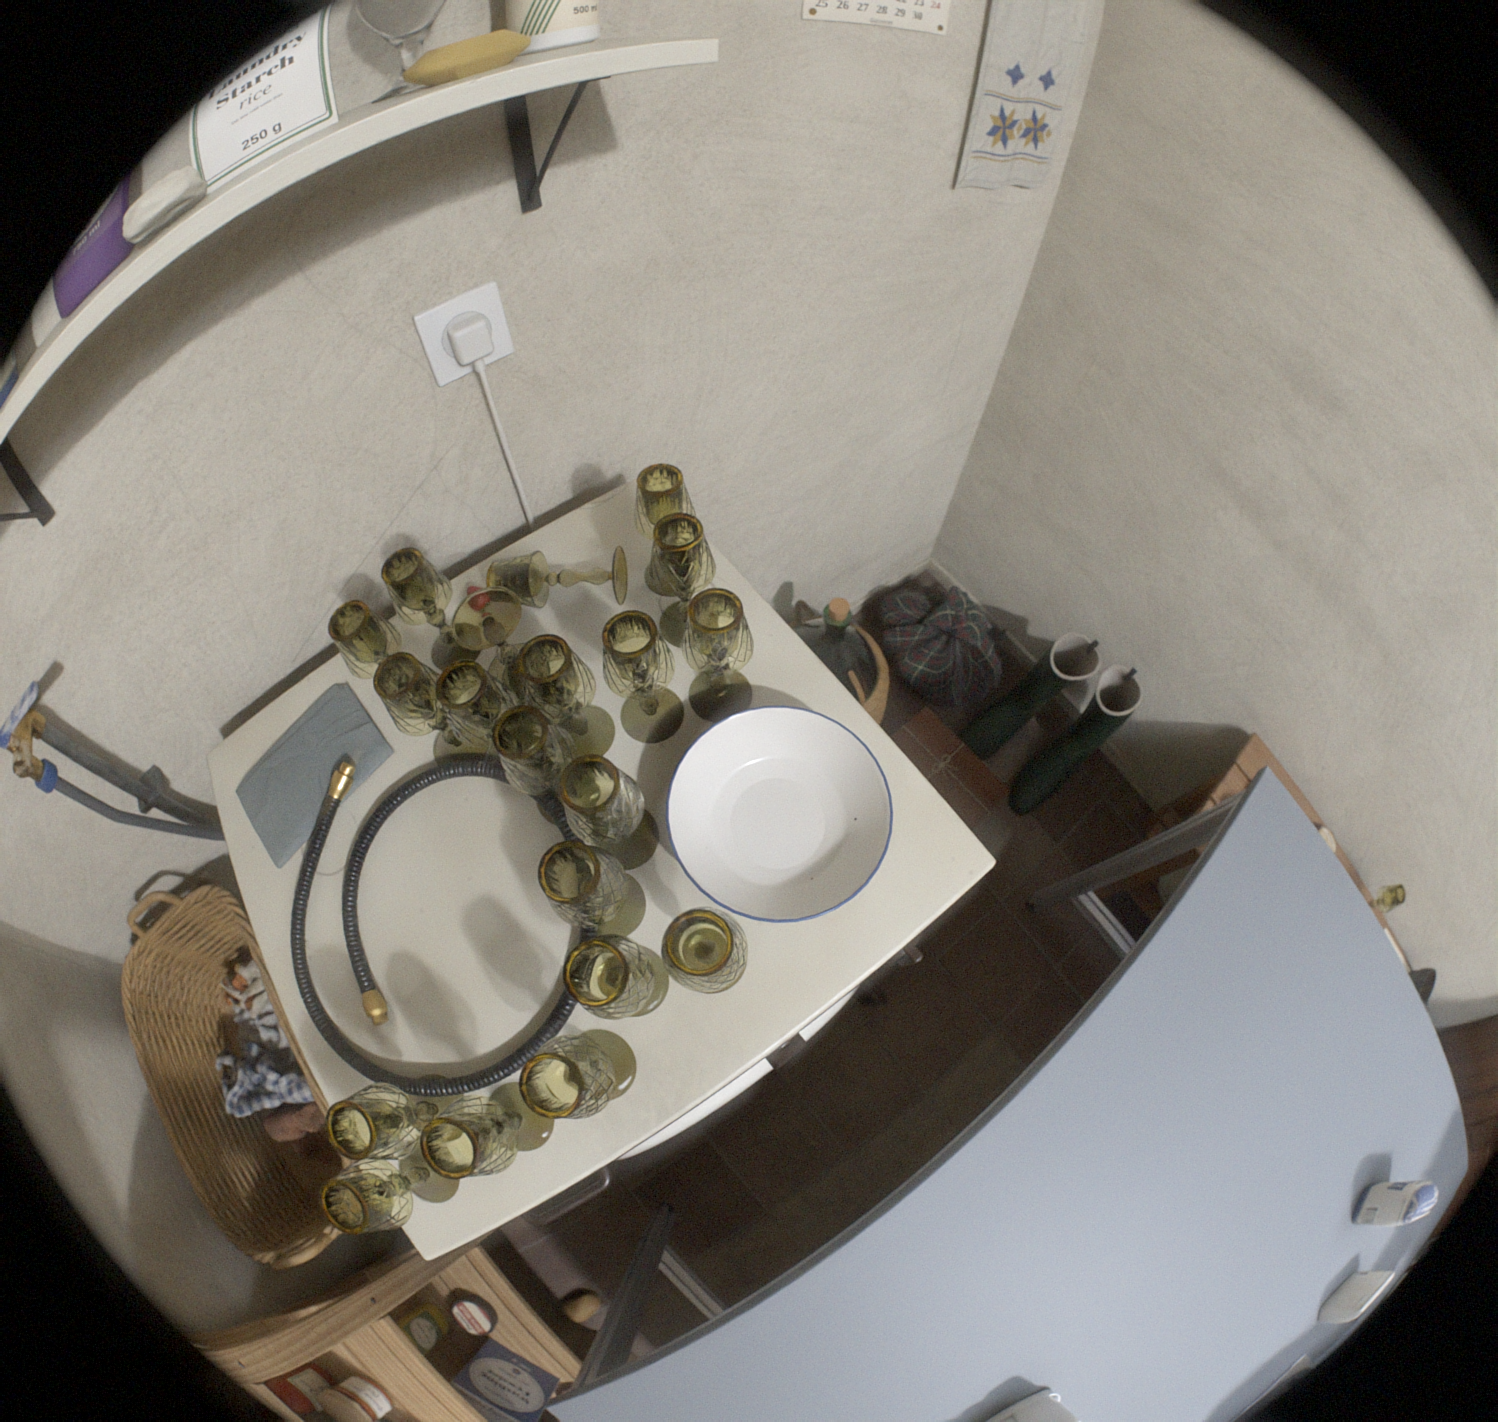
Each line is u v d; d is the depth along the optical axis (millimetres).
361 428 482
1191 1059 496
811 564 1294
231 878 779
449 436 560
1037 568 1364
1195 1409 268
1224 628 1004
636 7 273
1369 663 746
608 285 533
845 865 476
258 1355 199
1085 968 1261
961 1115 1126
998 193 691
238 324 316
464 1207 365
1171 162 541
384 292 393
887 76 445
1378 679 741
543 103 327
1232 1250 392
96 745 447
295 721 531
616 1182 1046
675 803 474
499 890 478
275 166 151
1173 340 767
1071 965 1264
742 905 446
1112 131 572
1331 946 540
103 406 257
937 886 494
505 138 339
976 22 390
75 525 298
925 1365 368
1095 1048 506
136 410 290
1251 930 553
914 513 1409
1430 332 362
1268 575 862
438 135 301
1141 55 408
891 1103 1139
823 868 486
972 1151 467
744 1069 431
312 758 506
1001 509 1351
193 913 640
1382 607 681
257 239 271
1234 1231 403
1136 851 908
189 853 672
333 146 166
